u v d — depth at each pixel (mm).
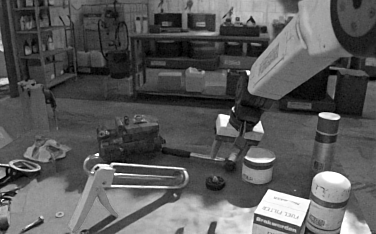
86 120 3797
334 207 692
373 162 2757
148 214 820
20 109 4196
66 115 3963
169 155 1132
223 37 3920
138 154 1085
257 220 620
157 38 4117
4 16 4324
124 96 4708
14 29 4543
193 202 869
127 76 4511
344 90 3875
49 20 5341
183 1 6706
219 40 3953
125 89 5066
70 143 1224
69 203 859
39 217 775
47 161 1078
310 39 413
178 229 765
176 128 3557
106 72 5993
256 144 802
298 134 3377
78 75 6021
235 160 1045
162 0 6539
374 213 2074
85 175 1001
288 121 3737
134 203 865
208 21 6138
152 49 7223
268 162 911
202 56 6351
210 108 4184
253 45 6243
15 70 4670
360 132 3403
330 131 908
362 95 3827
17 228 753
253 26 4085
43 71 4675
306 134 3375
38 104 2503
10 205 841
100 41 5673
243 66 6329
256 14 6472
